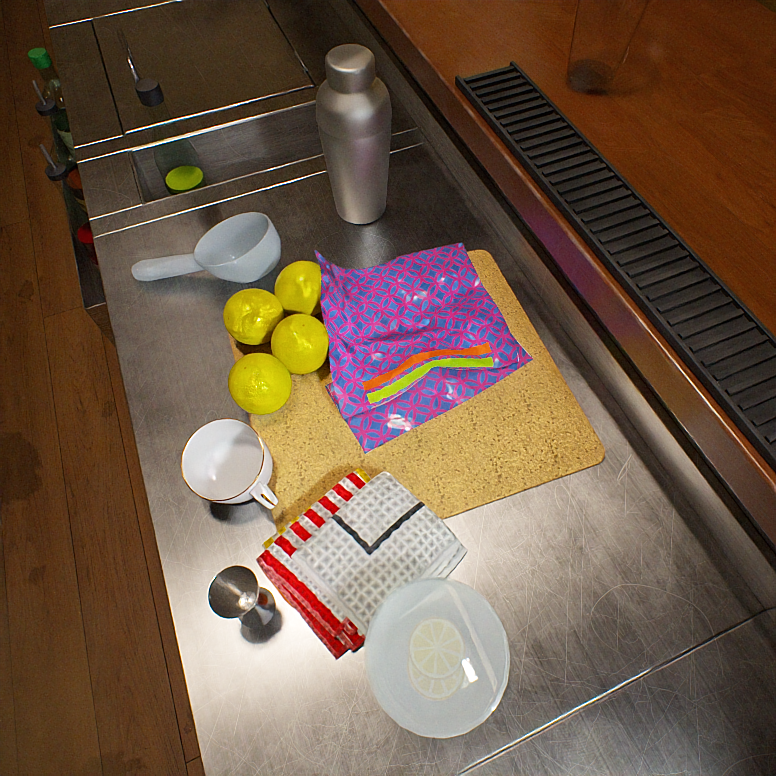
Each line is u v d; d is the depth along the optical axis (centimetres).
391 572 53.2
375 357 67.3
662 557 56.9
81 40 106.8
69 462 159.3
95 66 102.3
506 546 57.6
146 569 144.0
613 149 61.0
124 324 72.4
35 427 165.0
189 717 127.3
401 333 70.4
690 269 51.0
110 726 126.5
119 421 165.8
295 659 52.4
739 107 64.7
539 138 61.2
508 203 75.7
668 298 49.7
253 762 48.3
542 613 54.3
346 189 75.1
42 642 135.4
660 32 72.9
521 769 47.9
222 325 72.2
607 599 54.9
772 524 42.8
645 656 52.3
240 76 100.0
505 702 50.5
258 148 99.0
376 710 50.2
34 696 129.6
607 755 48.4
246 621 52.9
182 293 74.9
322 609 52.5
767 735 49.0
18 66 260.5
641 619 53.9
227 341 70.9
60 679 131.4
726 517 54.7
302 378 67.5
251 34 107.0
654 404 60.0
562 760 48.2
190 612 54.5
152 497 60.5
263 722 49.8
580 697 50.6
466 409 65.2
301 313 68.6
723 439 44.5
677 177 58.7
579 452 62.3
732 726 49.4
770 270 52.1
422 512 56.7
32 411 167.7
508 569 56.4
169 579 56.1
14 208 212.2
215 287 75.4
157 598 140.4
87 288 99.8
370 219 80.3
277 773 47.9
